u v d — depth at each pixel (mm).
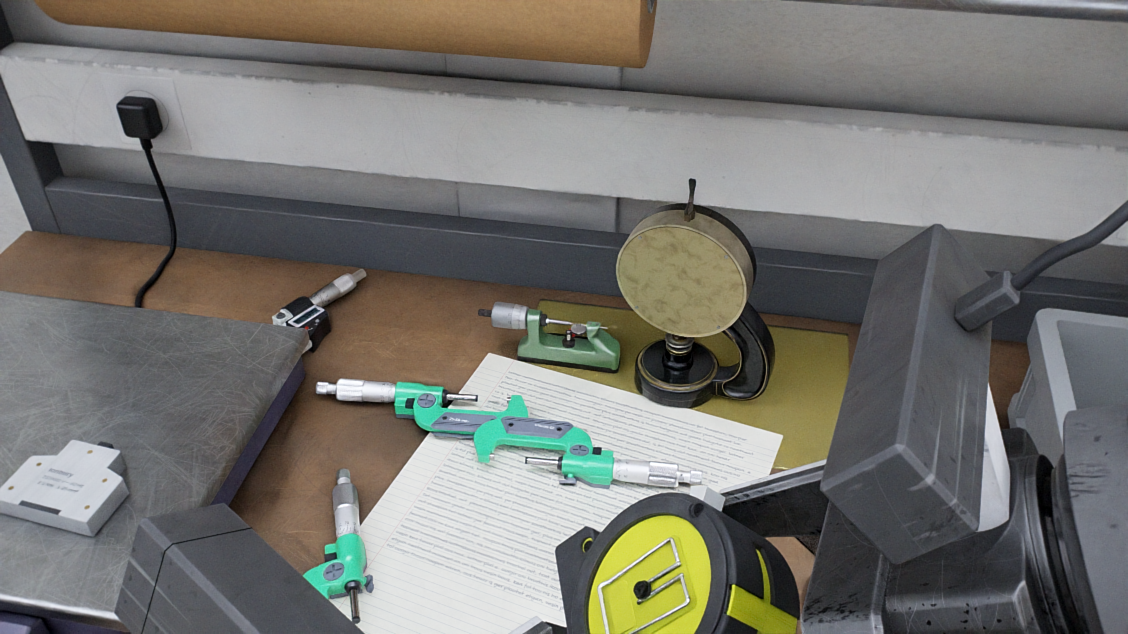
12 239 1284
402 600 773
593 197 1069
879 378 271
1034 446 335
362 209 1097
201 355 894
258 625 228
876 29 905
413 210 1131
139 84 1023
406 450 898
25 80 1050
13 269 1118
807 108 930
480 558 803
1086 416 294
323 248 1113
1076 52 883
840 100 953
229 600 233
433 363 989
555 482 865
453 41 777
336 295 1055
